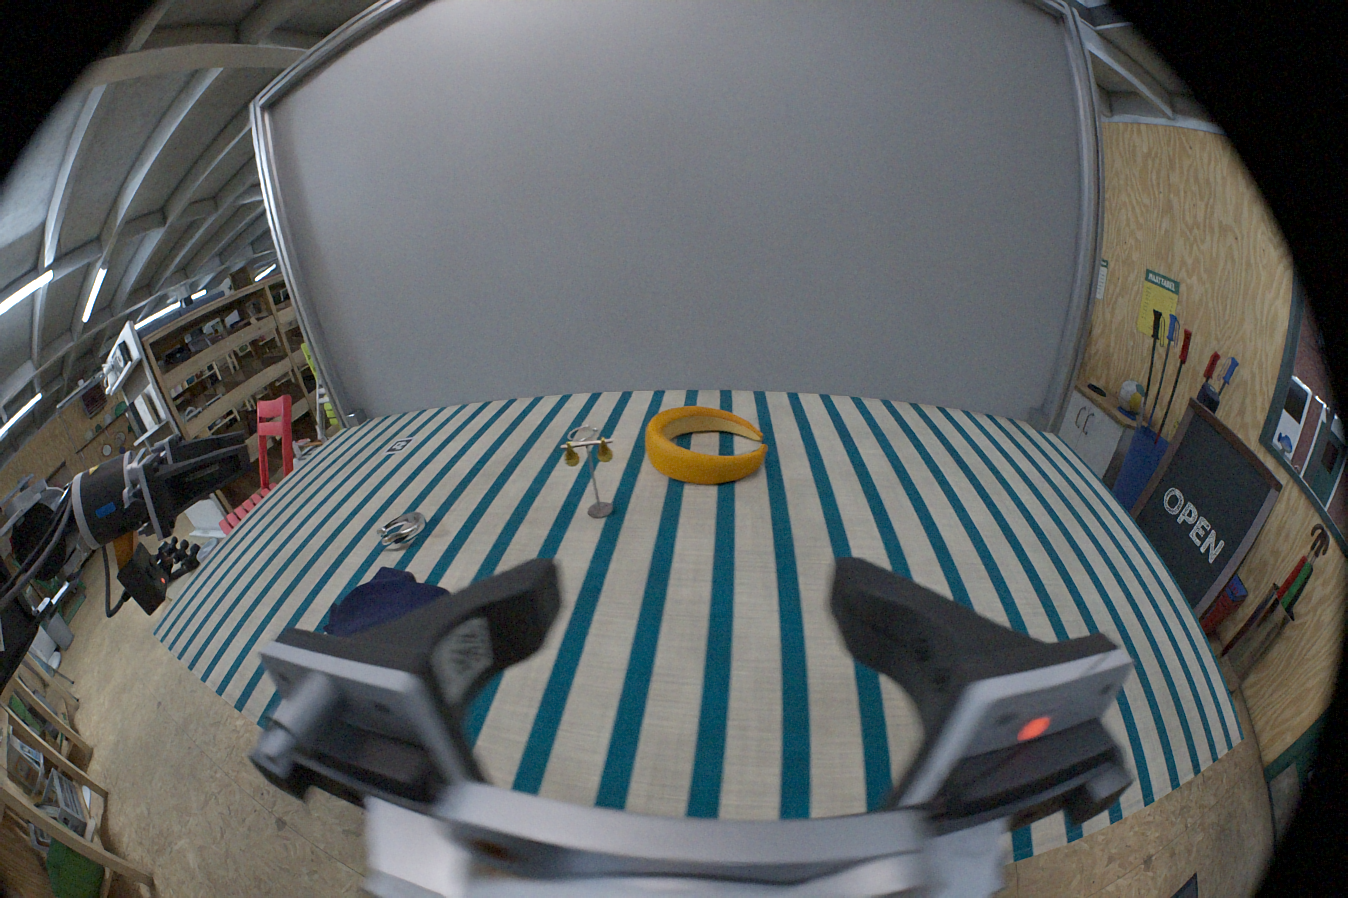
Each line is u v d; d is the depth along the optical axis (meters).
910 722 0.251
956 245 0.432
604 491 0.523
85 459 2.556
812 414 0.634
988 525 0.390
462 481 0.593
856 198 0.441
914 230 0.444
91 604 1.735
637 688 0.314
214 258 2.621
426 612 0.094
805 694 0.289
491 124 0.441
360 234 0.594
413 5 0.218
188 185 0.896
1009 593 0.314
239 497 2.017
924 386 0.624
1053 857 0.428
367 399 0.891
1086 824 0.128
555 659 0.343
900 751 0.236
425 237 0.601
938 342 0.560
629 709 0.301
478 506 0.535
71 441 2.188
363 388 0.869
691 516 0.466
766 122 0.391
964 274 0.460
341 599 0.427
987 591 0.322
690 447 0.584
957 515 0.411
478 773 0.071
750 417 0.640
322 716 0.051
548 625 0.116
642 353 0.719
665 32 0.297
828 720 0.269
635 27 0.294
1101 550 0.317
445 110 0.414
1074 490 0.412
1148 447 0.804
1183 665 0.157
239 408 3.686
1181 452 0.479
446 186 0.527
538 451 0.630
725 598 0.372
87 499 0.102
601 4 0.260
